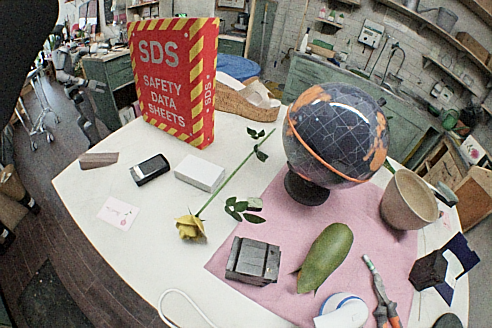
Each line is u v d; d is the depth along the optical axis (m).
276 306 0.261
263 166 0.458
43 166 1.309
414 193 0.394
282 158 0.487
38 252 0.817
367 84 1.398
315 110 0.240
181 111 0.404
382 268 0.316
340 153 0.233
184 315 0.233
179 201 0.363
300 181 0.420
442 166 1.109
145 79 0.390
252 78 0.545
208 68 0.319
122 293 0.866
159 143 0.464
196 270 0.284
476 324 0.399
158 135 0.484
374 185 0.476
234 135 0.522
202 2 1.478
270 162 0.470
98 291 0.826
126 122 1.589
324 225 0.372
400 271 0.312
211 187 0.372
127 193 0.354
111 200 0.335
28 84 2.500
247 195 0.396
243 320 0.242
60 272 0.805
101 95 1.326
